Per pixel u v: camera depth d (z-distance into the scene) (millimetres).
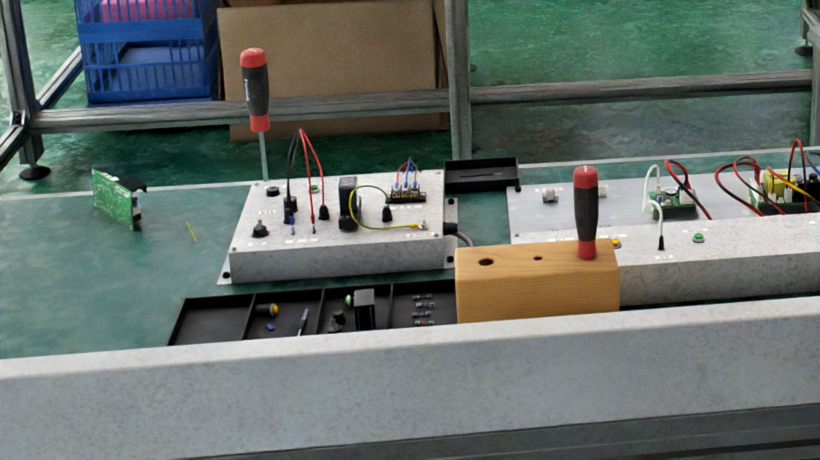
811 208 1579
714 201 1599
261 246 1427
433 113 3696
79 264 1470
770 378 1191
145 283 1428
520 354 1146
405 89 3626
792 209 1576
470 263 1240
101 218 1580
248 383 1118
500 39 4483
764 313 1176
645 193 1531
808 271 1395
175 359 1110
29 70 3381
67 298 1398
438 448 1164
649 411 1183
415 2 3588
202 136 3679
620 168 1712
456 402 1152
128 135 3689
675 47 4392
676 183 1649
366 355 1126
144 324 1347
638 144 3608
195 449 1131
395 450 1158
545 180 1677
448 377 1143
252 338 1317
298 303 1382
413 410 1149
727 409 1195
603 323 1161
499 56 4315
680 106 3879
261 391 1122
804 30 4298
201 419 1123
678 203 1572
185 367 1105
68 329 1338
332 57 3583
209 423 1125
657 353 1166
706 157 1744
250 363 1112
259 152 3570
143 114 3401
